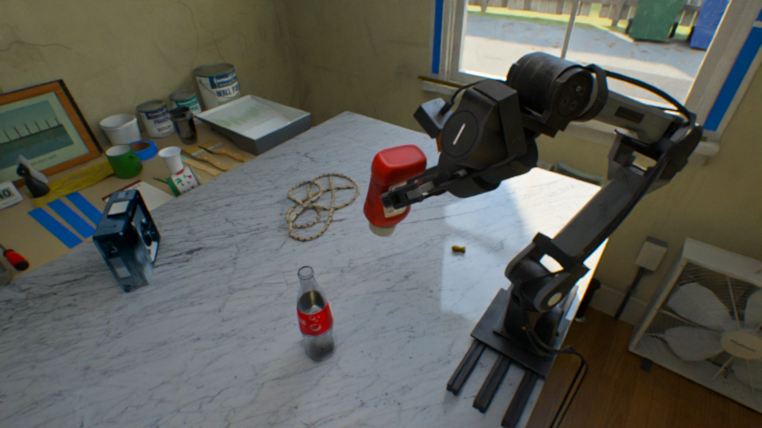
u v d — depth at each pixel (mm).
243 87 2003
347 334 750
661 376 1518
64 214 1204
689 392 1466
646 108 488
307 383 673
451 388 646
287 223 1014
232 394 660
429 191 511
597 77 428
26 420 633
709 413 1404
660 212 1425
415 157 579
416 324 765
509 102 376
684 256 1280
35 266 1026
